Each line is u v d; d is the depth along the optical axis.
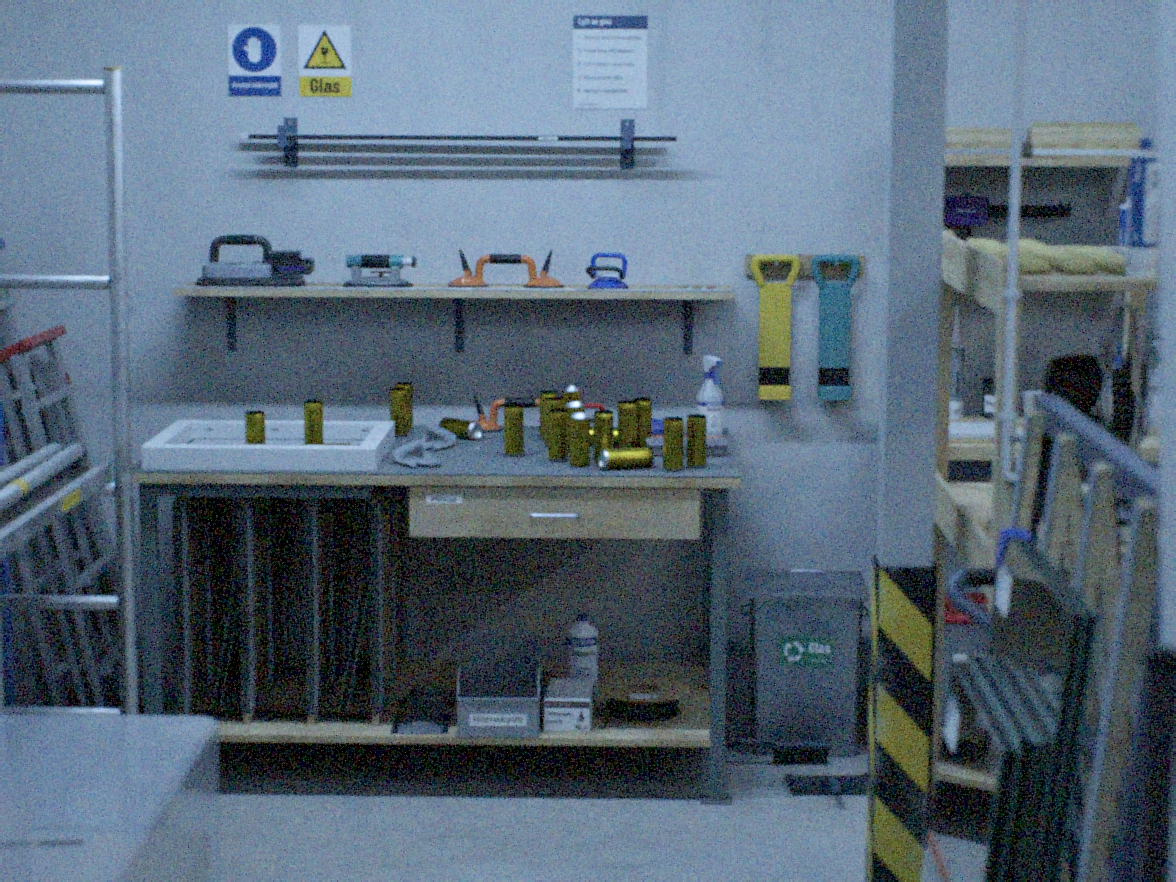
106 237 6.668
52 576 6.326
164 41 6.580
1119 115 6.546
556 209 6.624
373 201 6.633
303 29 6.563
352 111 6.597
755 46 6.542
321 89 6.586
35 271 6.687
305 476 5.847
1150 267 3.980
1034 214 6.514
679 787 6.115
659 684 6.230
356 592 6.805
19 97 6.614
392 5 6.550
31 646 6.377
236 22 6.568
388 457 6.103
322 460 5.869
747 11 6.528
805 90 6.557
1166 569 2.512
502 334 6.681
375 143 6.609
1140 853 2.498
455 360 6.696
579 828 5.769
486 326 6.679
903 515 4.402
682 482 5.826
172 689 6.863
